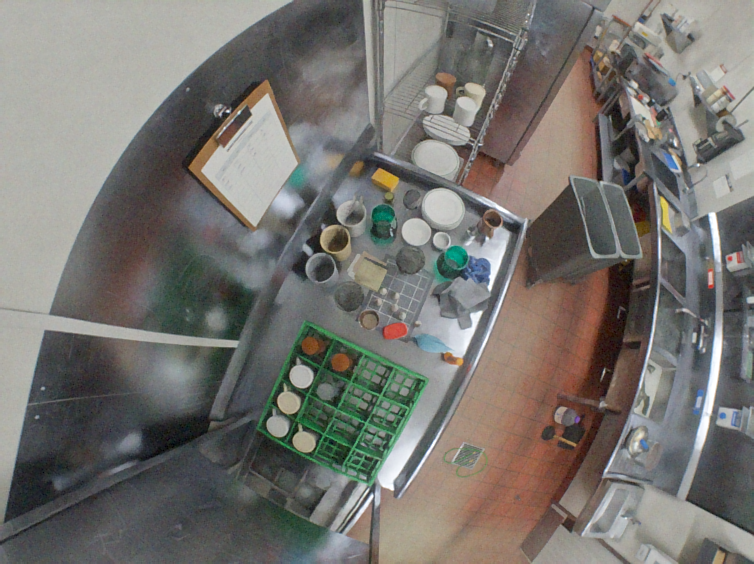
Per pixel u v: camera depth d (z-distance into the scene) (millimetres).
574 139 2396
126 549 165
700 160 1095
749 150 654
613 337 1888
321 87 611
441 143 1423
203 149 372
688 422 749
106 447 297
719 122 774
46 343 174
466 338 1091
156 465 393
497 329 1939
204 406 732
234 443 960
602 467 870
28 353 147
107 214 245
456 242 1182
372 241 1185
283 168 646
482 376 1863
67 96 116
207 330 644
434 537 1522
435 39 1125
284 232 856
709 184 1012
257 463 1042
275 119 509
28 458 135
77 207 188
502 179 2226
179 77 246
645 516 675
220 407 816
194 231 469
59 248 177
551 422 1748
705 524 391
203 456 571
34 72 78
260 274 823
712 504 412
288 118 573
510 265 1085
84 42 101
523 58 1093
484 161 2268
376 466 944
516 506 1564
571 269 1500
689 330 1014
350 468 942
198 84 288
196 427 704
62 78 102
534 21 814
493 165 2255
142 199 305
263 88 416
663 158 1346
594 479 1262
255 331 893
